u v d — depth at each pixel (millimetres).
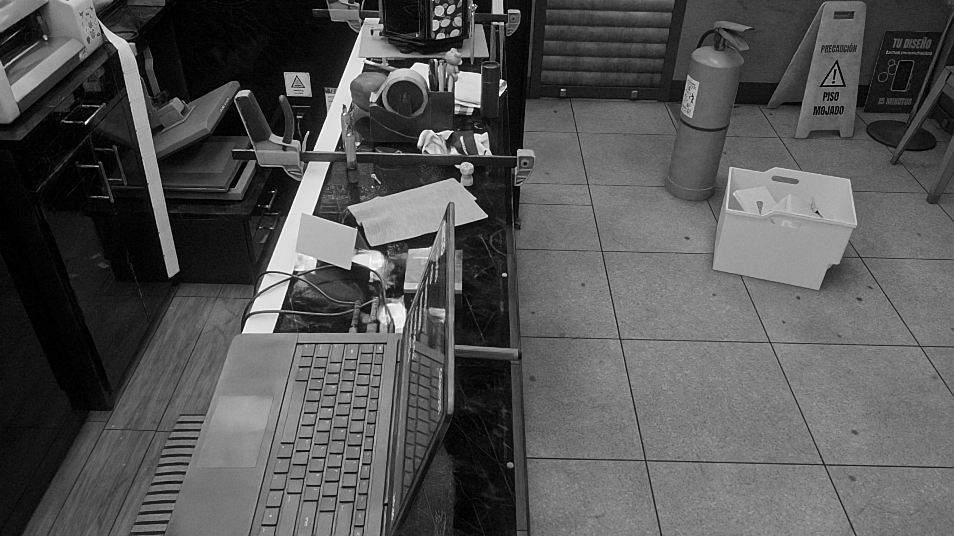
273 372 918
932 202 3228
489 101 1514
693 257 2875
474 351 963
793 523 1941
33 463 1901
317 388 899
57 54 1919
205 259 2613
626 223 3054
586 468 2066
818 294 2709
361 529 747
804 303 2666
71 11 1959
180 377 2309
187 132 2377
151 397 2238
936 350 2484
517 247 2901
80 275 1963
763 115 3902
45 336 1941
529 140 3617
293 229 1198
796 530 1925
